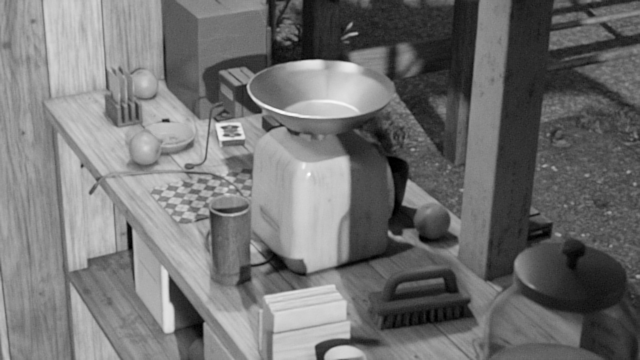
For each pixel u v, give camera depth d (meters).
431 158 4.742
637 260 4.079
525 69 2.068
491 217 2.176
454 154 4.681
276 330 1.920
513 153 2.135
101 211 3.135
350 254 2.254
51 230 3.091
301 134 2.268
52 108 2.881
